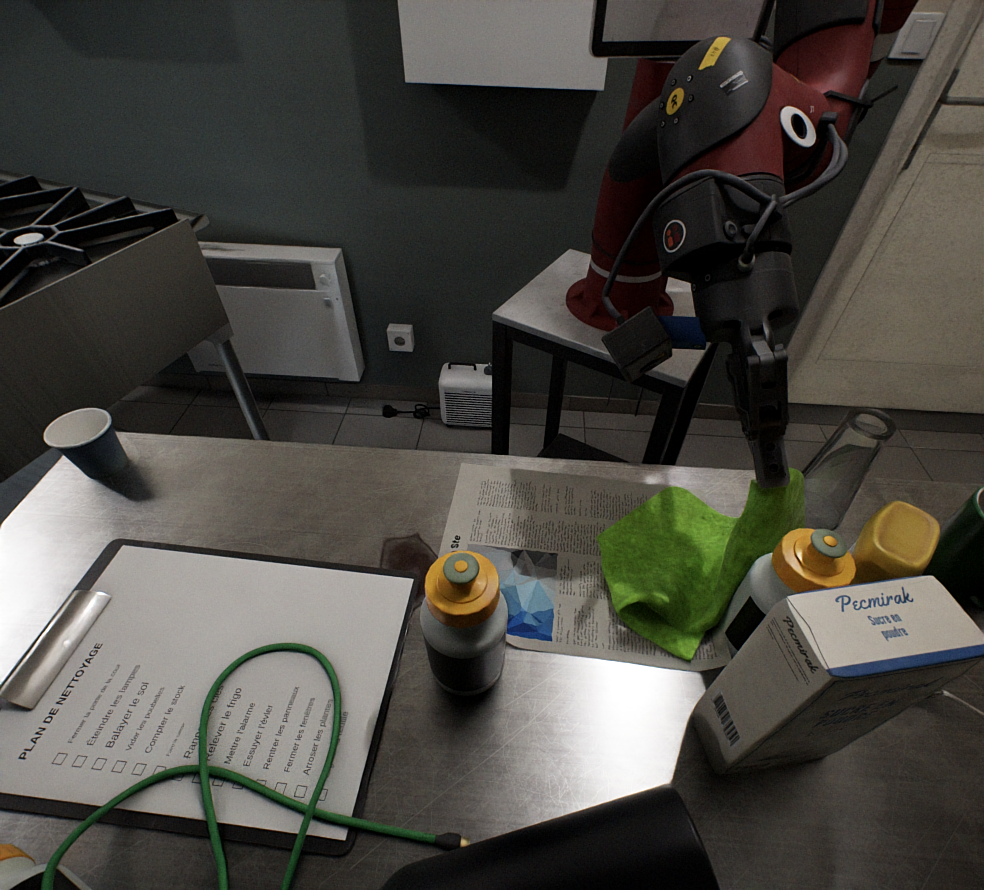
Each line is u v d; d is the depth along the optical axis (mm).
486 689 434
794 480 414
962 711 442
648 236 879
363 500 584
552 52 1173
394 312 1814
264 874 359
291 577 510
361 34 1272
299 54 1309
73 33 1312
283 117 1410
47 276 877
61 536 543
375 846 371
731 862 369
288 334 1781
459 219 1573
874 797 398
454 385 1834
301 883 356
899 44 1215
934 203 1559
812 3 459
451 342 1887
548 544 548
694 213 386
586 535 557
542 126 1385
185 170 1524
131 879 357
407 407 2063
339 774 396
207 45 1309
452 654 372
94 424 600
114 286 936
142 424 1969
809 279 1633
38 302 835
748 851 373
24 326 826
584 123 1374
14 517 559
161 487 591
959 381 1994
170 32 1296
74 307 885
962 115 1403
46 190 1053
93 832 374
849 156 1389
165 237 998
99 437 565
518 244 1616
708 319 414
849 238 1521
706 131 396
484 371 1847
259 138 1450
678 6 700
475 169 1471
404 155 1457
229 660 454
